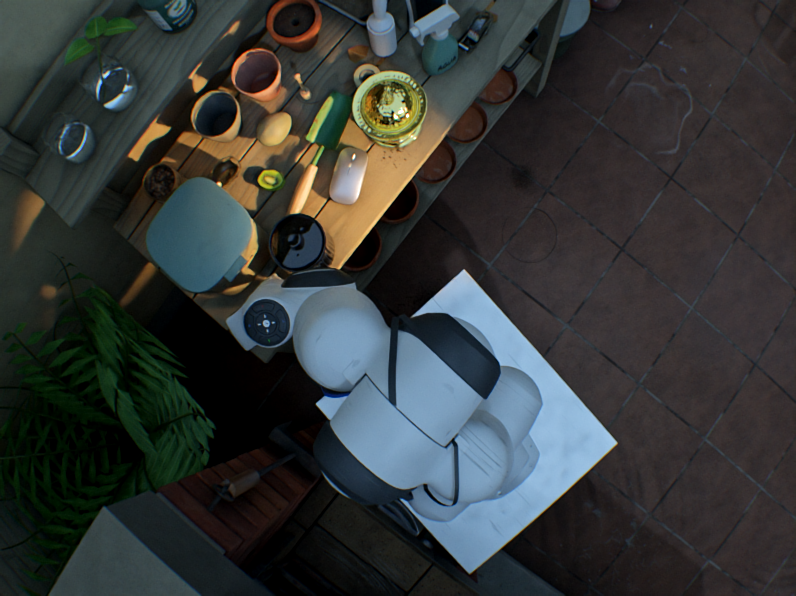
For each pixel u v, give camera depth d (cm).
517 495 135.3
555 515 215.0
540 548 214.3
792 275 215.6
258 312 102.0
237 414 224.7
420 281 224.3
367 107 129.2
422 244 225.2
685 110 223.0
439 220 225.5
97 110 104.4
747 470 211.3
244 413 224.5
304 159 141.3
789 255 216.2
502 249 223.4
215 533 81.6
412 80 131.3
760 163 219.6
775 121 220.4
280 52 143.9
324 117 140.6
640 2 227.4
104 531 64.0
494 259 223.3
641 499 213.4
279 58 143.7
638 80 225.0
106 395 144.3
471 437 75.0
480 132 197.8
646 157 222.7
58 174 104.0
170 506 80.4
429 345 70.2
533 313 221.0
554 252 222.1
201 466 139.3
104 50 105.4
